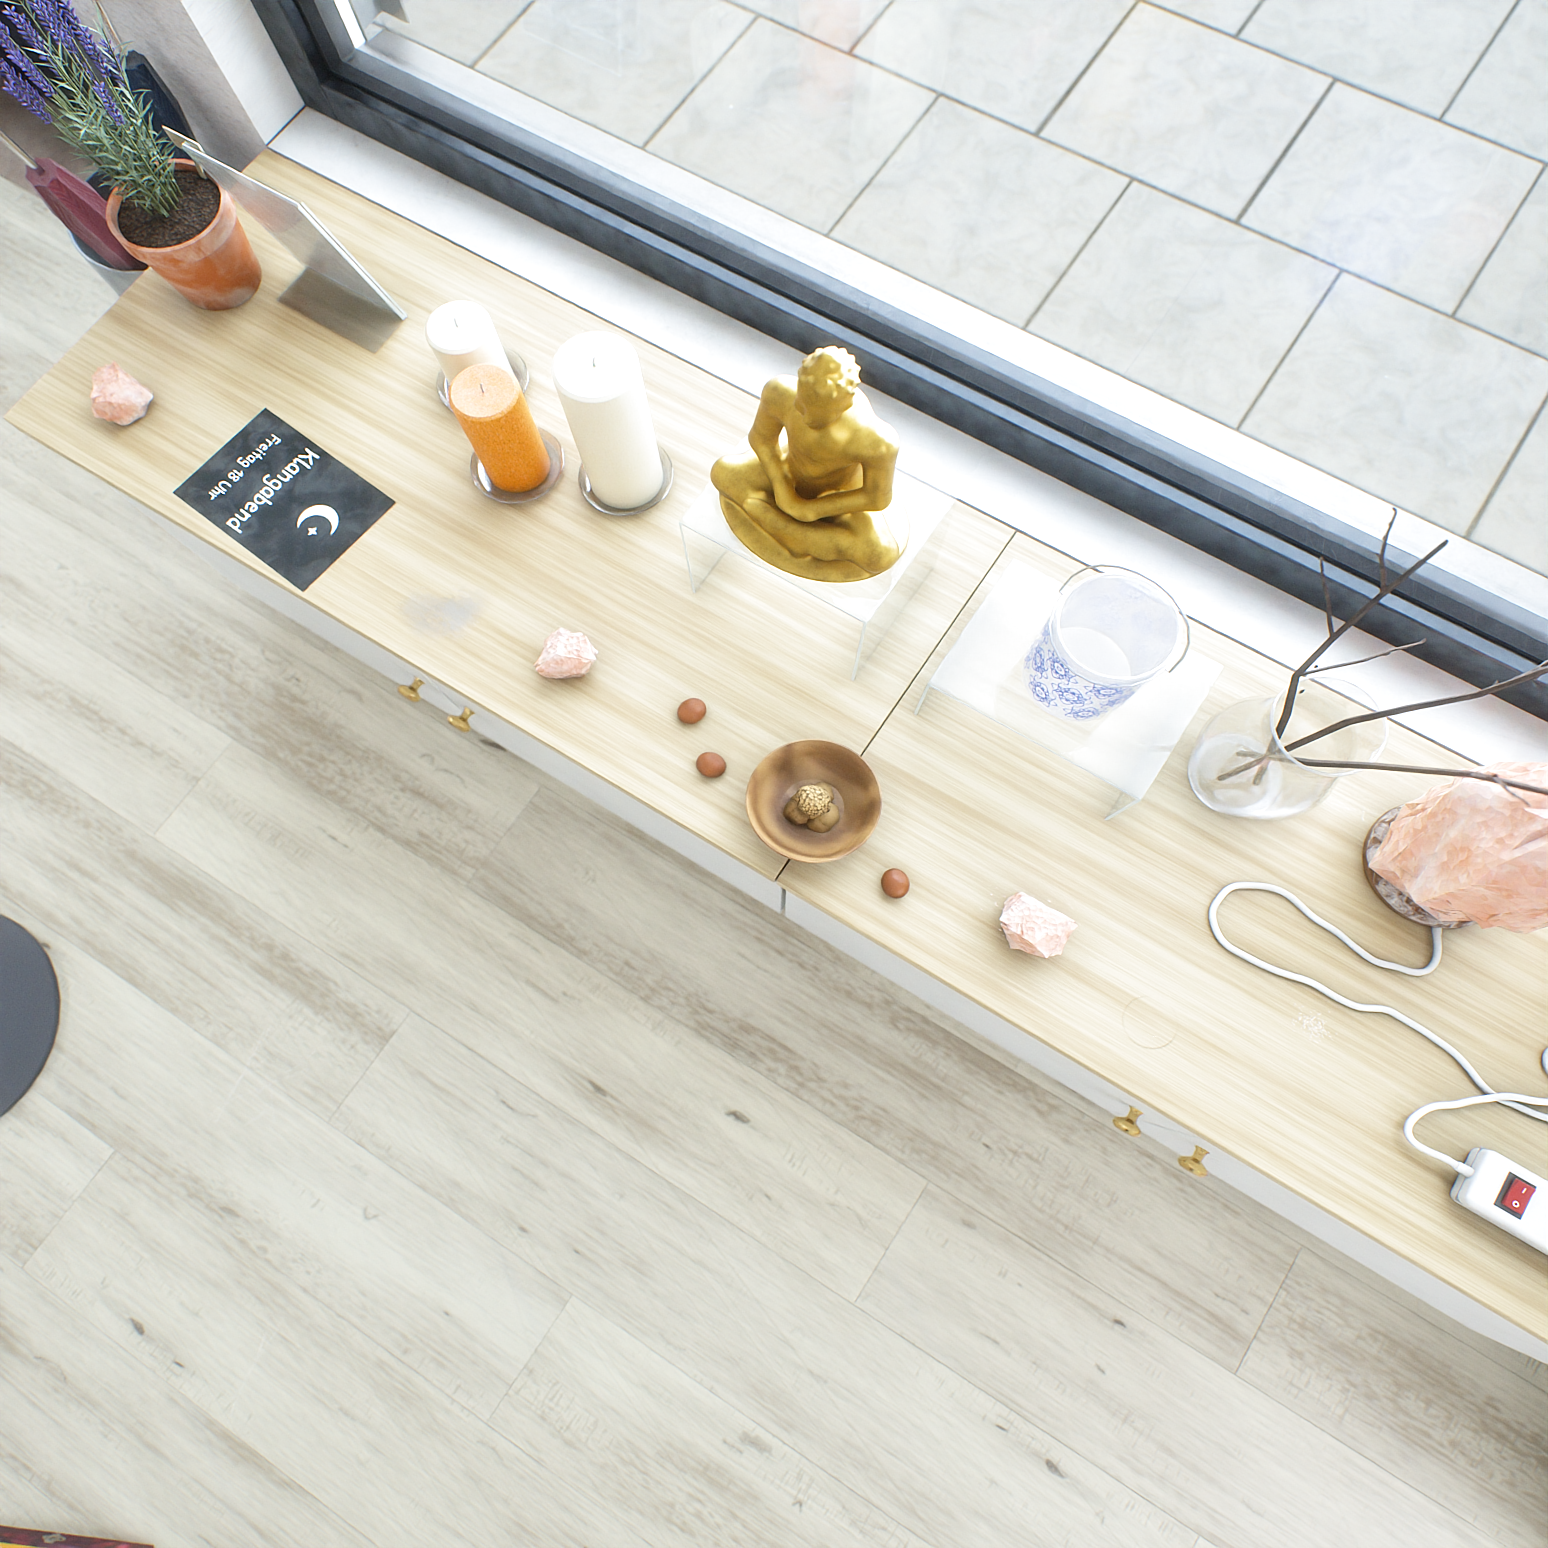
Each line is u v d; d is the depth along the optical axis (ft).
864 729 3.370
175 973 5.035
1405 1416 4.375
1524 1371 4.404
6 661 5.502
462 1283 4.629
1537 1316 2.863
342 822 5.208
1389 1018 3.082
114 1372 4.579
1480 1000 3.087
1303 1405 4.398
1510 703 3.312
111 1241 4.723
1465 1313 3.842
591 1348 4.543
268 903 5.111
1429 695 3.345
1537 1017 3.069
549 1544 4.352
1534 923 2.760
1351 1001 3.082
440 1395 4.513
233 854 5.183
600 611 3.510
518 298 3.854
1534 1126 2.991
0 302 6.114
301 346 3.830
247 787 5.273
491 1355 4.548
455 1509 4.397
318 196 4.008
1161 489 3.363
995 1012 3.141
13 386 5.956
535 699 3.434
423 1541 4.370
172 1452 4.489
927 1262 4.590
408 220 3.985
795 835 3.261
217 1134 4.831
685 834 3.997
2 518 5.730
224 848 5.192
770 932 4.994
